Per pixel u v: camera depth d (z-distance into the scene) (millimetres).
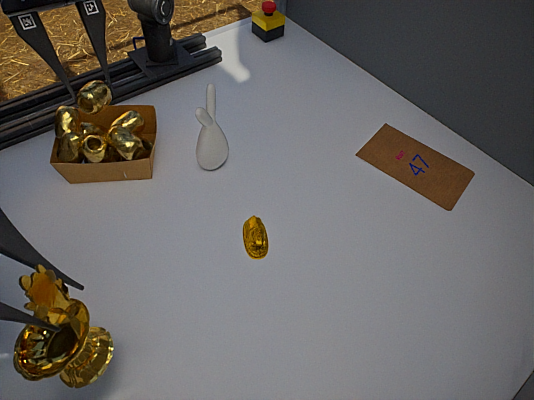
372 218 667
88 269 585
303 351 524
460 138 804
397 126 819
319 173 726
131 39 2368
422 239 645
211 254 610
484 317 565
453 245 640
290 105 847
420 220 669
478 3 660
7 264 584
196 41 939
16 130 720
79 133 651
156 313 547
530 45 625
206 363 509
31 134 744
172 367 504
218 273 590
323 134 794
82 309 409
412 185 715
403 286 590
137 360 507
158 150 745
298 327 544
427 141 794
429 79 807
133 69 883
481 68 708
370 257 619
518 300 584
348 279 593
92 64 2190
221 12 2623
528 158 714
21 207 649
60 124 648
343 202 686
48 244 608
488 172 747
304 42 1009
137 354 512
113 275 580
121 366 502
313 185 707
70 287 566
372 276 598
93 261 593
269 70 925
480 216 680
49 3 552
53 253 599
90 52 2263
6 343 513
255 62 943
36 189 674
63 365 372
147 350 516
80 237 618
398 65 855
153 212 655
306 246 626
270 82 895
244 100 851
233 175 714
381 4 818
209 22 2534
